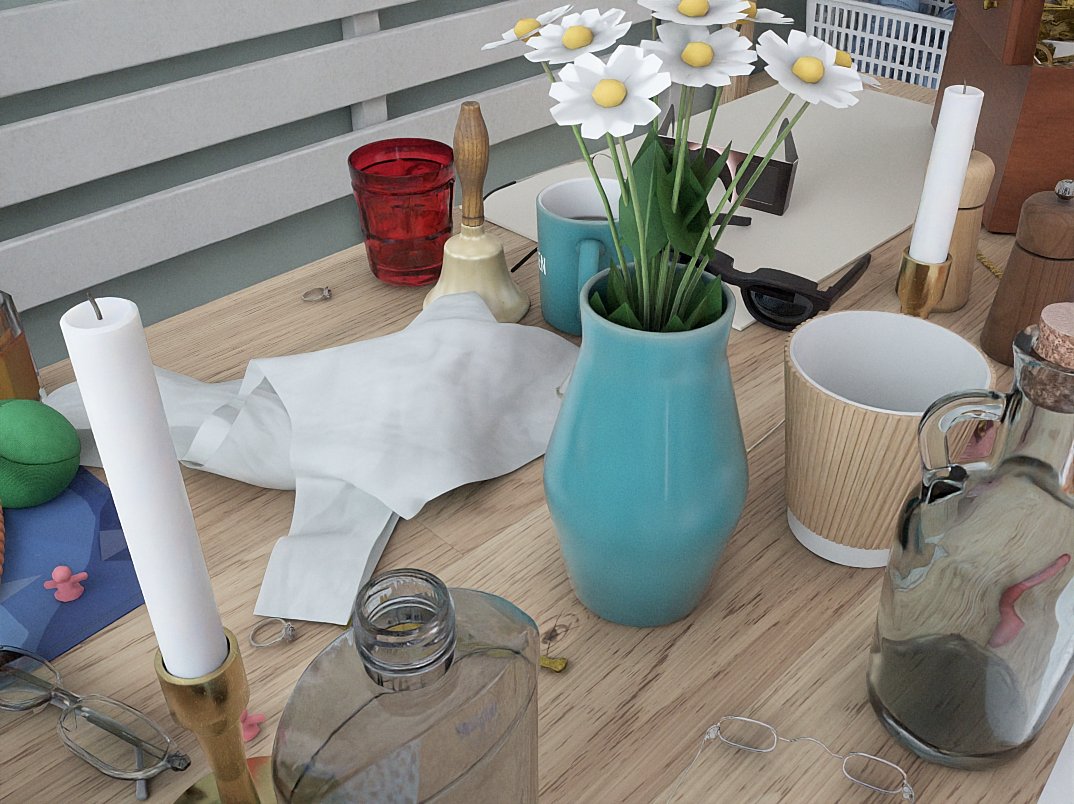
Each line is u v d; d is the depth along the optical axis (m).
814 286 0.735
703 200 0.388
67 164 1.080
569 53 0.355
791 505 0.553
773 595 0.527
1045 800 0.425
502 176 1.645
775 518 0.578
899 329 0.548
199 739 0.362
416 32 1.336
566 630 0.509
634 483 0.446
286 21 1.196
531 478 0.610
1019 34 0.787
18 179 1.050
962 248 0.742
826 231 0.883
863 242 0.865
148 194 1.225
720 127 1.103
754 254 0.847
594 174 0.415
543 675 0.485
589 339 0.439
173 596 0.317
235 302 0.794
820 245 0.860
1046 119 0.821
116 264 1.167
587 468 0.456
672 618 0.506
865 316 0.549
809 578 0.537
